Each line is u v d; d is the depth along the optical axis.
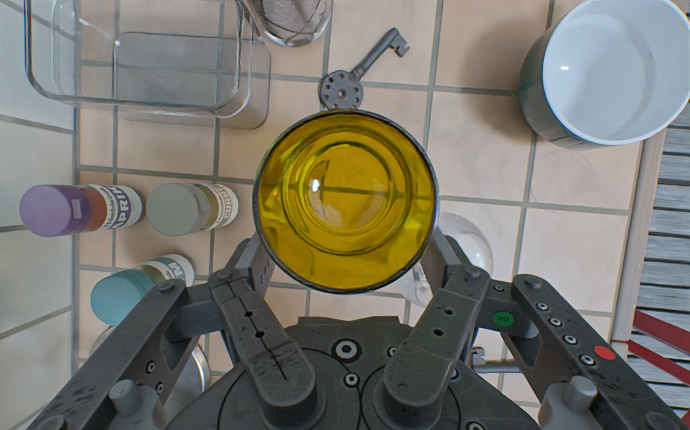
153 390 0.082
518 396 0.356
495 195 0.337
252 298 0.095
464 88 0.330
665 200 1.201
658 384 1.268
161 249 0.355
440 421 0.066
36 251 0.313
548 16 0.321
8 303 0.290
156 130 0.343
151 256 0.356
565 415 0.073
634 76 0.287
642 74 0.281
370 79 0.331
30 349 0.315
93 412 0.069
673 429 0.061
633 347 0.943
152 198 0.250
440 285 0.125
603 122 0.303
